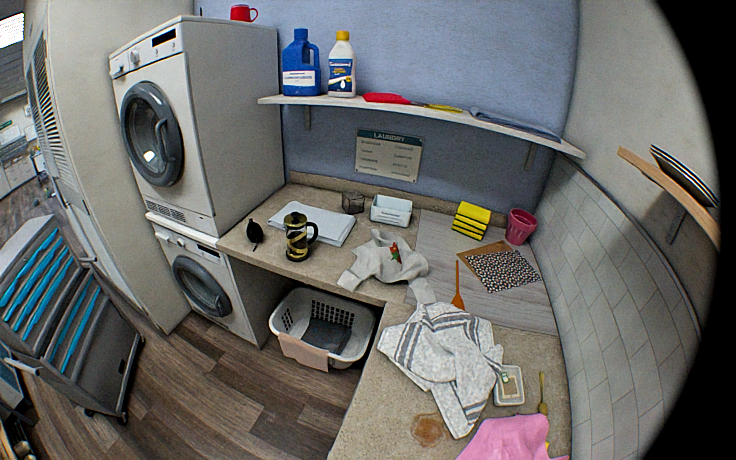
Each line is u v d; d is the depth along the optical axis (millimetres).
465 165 970
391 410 437
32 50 568
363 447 372
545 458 223
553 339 507
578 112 563
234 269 1062
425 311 628
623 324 259
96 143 832
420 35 774
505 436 291
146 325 1507
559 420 305
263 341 1474
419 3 701
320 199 1222
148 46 616
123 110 780
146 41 608
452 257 853
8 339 413
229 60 771
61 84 576
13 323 430
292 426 1050
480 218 883
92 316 934
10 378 566
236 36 755
